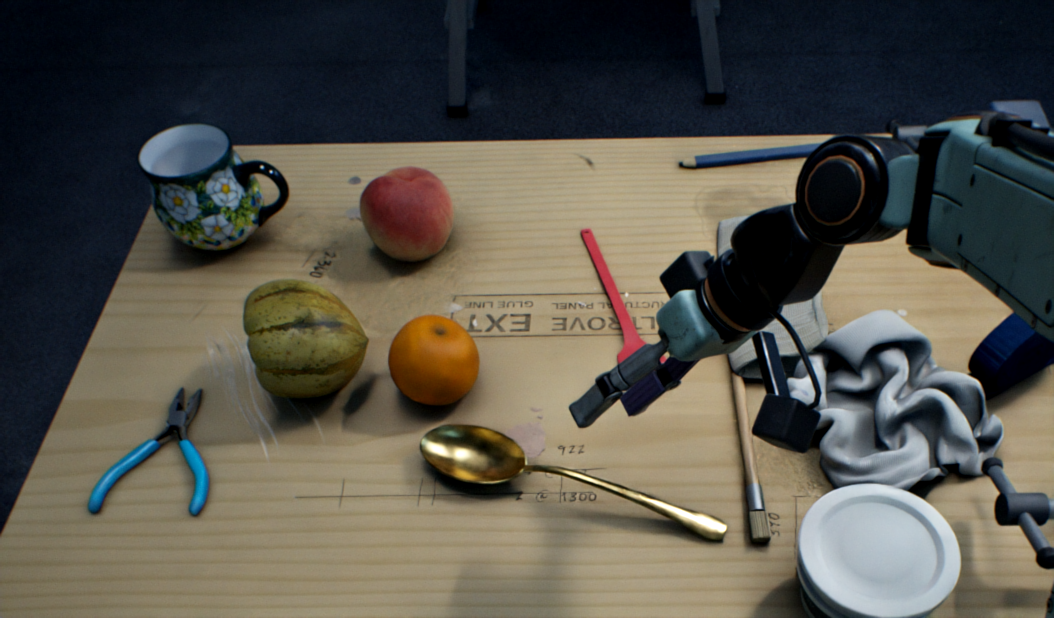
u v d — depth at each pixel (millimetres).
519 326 726
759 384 685
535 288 751
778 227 415
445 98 2219
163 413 683
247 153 866
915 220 371
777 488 631
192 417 677
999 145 304
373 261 773
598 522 618
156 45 2390
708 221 794
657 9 2434
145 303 751
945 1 2422
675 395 681
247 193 744
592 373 696
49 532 624
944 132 351
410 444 661
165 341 726
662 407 675
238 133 2157
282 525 623
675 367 534
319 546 613
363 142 2125
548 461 649
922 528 534
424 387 637
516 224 797
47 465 657
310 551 611
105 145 2142
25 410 1677
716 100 2170
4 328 1801
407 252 736
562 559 602
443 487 638
